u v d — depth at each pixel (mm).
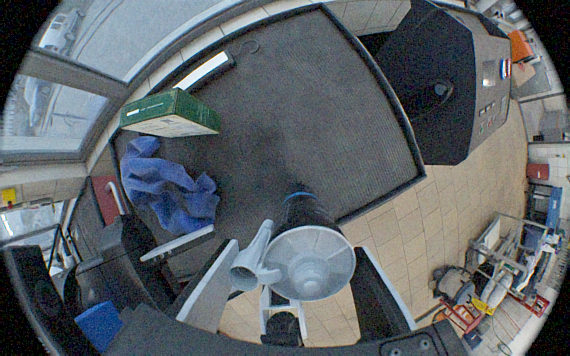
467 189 1133
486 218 1140
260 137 276
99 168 610
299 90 262
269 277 72
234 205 294
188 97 169
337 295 1349
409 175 267
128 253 67
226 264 73
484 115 254
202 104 204
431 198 1181
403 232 1236
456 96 276
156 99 147
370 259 72
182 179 279
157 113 149
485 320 1263
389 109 255
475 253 1069
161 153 292
